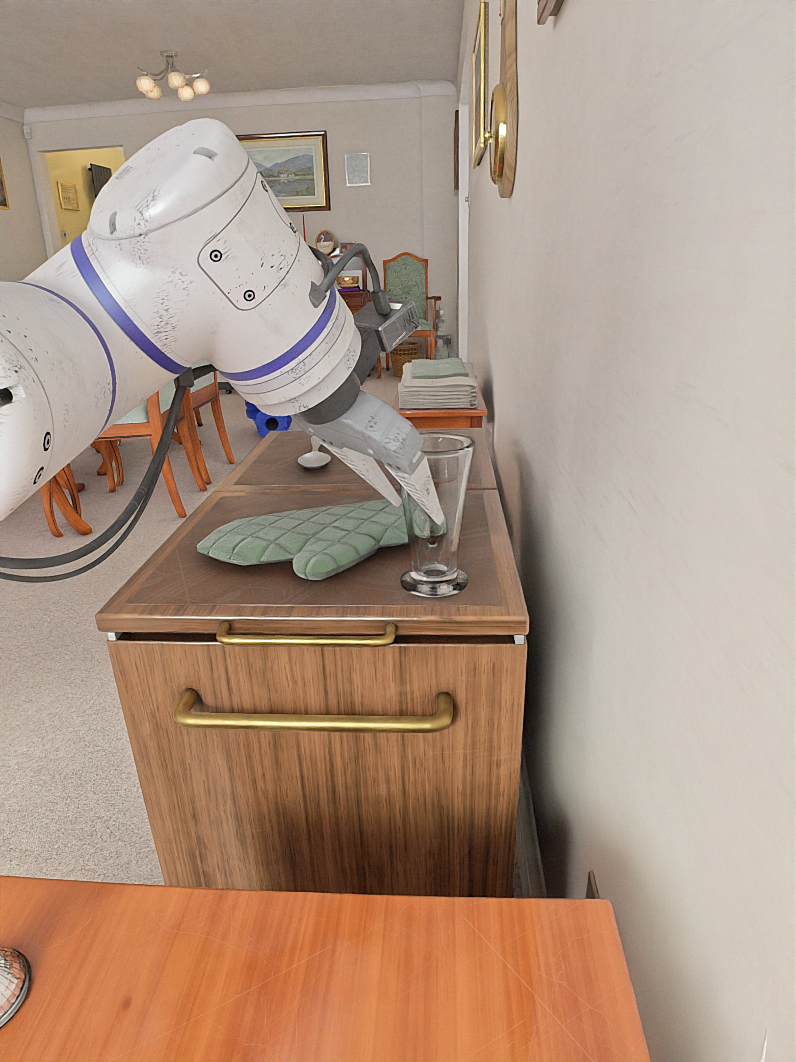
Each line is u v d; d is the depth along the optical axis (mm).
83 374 318
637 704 536
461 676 661
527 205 1189
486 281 2281
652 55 474
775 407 310
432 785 715
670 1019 443
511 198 1454
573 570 803
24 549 2665
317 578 703
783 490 303
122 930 401
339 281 6038
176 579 721
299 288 413
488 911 409
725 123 355
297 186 6171
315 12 3991
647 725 509
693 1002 403
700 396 402
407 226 6266
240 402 5337
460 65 4698
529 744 1207
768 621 318
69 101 5812
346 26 4263
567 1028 341
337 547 726
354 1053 333
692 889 410
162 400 2838
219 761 719
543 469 1037
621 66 557
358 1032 343
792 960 287
